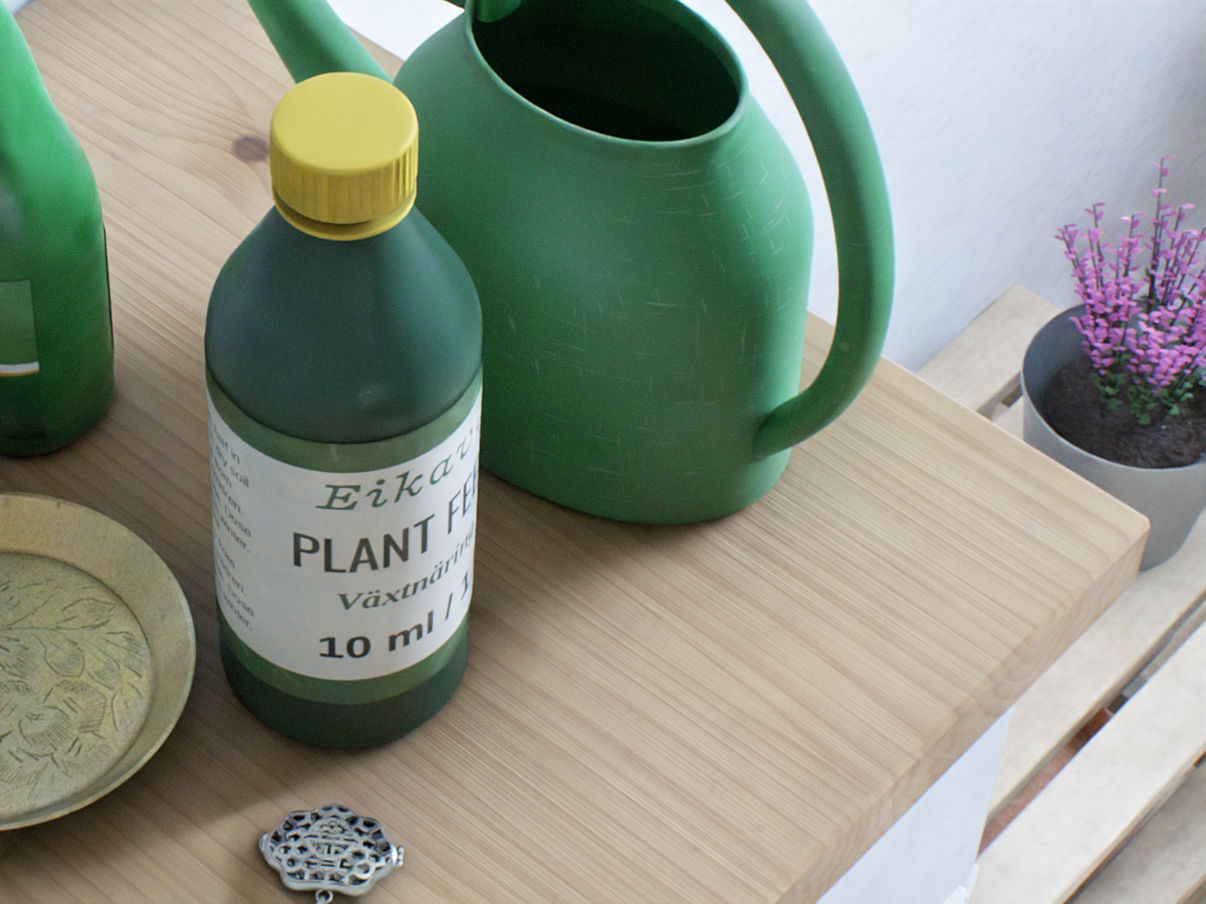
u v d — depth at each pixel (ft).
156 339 3.052
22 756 2.729
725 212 2.657
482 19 2.760
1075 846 5.011
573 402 2.786
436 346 2.418
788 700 2.745
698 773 2.700
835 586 2.824
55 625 2.821
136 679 2.778
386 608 2.584
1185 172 6.468
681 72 2.866
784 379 2.789
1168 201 6.484
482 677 2.774
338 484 2.466
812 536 2.862
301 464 2.458
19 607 2.835
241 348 2.433
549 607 2.822
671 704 2.748
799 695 2.748
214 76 3.290
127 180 3.195
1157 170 6.336
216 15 3.351
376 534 2.513
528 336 2.762
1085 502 2.875
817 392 2.708
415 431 2.440
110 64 3.308
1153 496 5.165
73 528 2.864
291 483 2.479
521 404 2.825
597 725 2.736
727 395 2.754
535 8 2.860
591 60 2.922
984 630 2.786
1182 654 5.246
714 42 2.719
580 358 2.745
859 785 2.685
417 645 2.639
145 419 2.985
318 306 2.387
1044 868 4.987
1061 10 5.532
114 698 2.766
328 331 2.391
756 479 2.855
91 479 2.940
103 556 2.852
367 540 2.517
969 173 5.611
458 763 2.716
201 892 2.642
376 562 2.538
